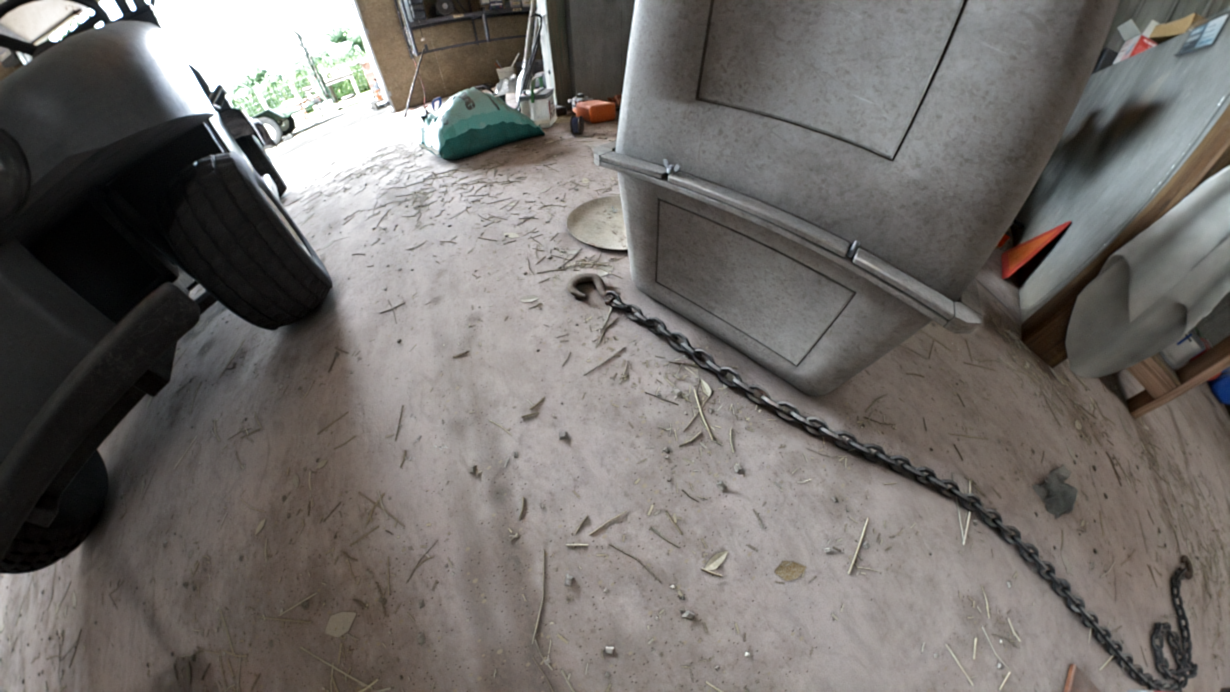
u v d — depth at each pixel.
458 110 1.108
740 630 0.302
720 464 0.436
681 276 0.525
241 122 1.004
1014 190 0.146
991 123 0.133
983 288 0.738
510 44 3.101
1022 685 0.175
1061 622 0.206
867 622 0.288
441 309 0.633
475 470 0.425
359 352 0.561
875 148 0.213
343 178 1.340
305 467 0.403
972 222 0.182
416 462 0.428
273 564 0.302
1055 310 0.493
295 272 0.476
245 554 0.299
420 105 2.957
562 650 0.291
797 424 0.471
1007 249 0.962
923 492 0.386
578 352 0.560
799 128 0.247
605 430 0.470
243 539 0.313
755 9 0.197
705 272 0.477
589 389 0.514
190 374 0.512
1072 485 0.339
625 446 0.454
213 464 0.379
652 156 0.378
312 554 0.324
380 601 0.300
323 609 0.281
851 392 0.506
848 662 0.262
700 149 0.329
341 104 5.353
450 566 0.343
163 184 0.323
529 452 0.447
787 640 0.289
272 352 0.561
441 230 0.848
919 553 0.331
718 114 0.288
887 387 0.511
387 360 0.548
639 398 0.504
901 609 0.290
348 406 0.482
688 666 0.279
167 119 0.170
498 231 0.825
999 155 0.141
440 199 0.995
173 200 0.260
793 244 0.328
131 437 0.372
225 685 0.172
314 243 0.879
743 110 0.272
